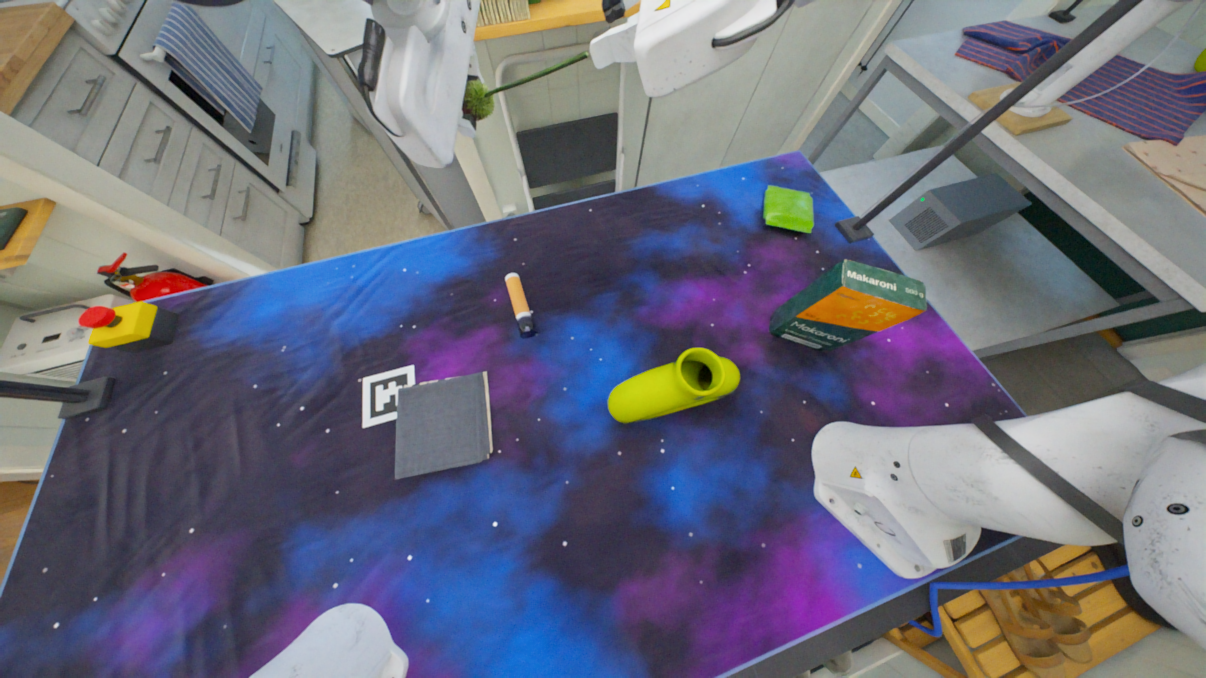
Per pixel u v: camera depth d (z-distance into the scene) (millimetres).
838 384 525
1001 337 1186
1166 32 1046
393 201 1744
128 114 961
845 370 535
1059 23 1064
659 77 190
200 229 1025
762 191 707
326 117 2039
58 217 808
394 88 214
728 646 388
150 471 463
